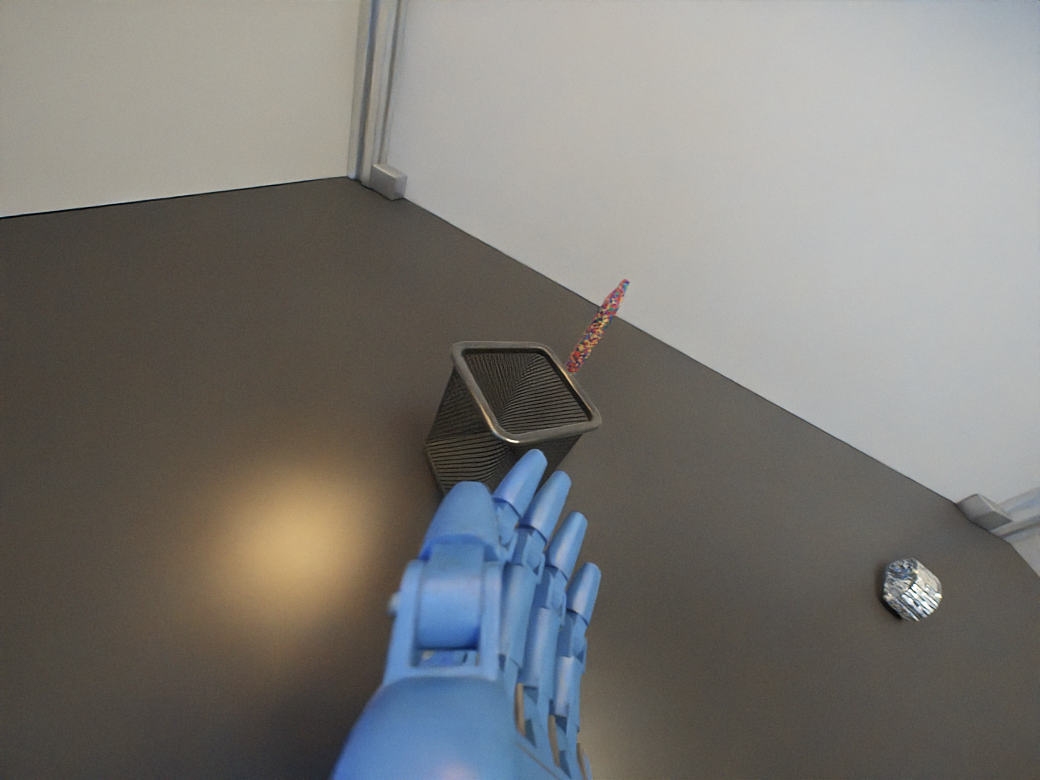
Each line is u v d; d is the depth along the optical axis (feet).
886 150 1.439
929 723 0.992
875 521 1.639
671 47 1.440
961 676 1.169
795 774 0.765
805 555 1.275
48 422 0.670
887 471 2.096
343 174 1.910
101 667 0.503
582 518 0.558
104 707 0.482
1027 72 1.252
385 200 1.921
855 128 1.428
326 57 1.505
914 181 1.466
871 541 1.510
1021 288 1.559
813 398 2.050
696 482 1.315
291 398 0.899
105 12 0.917
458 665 0.291
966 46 1.255
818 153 1.494
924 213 1.509
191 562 0.614
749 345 1.984
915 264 1.607
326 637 0.616
